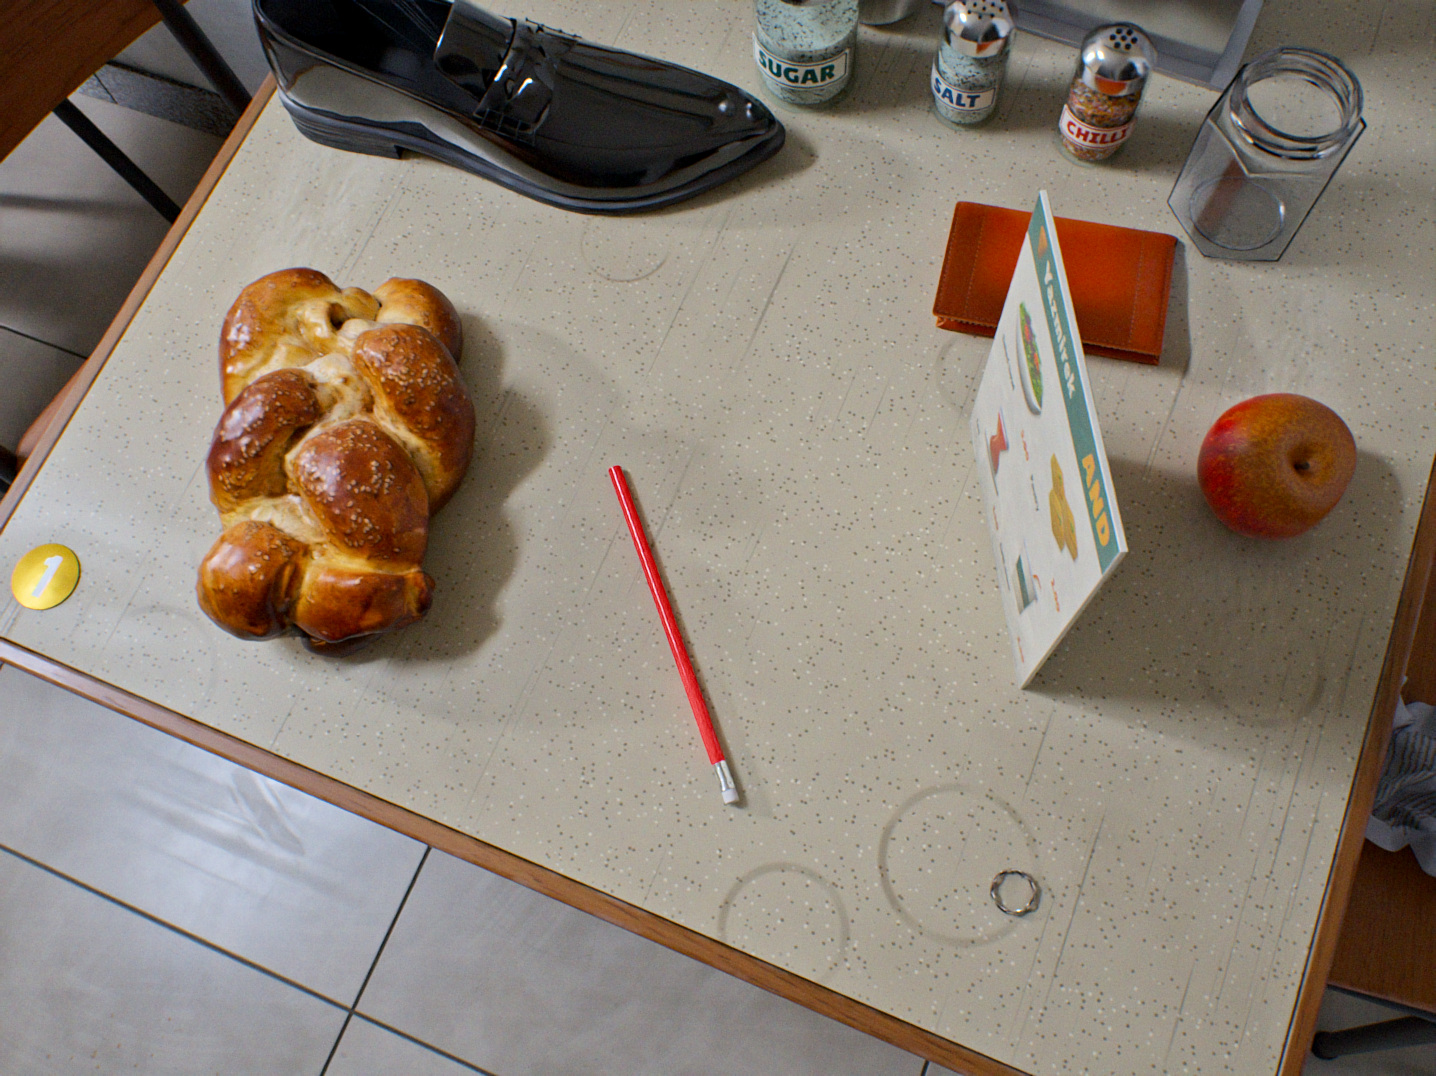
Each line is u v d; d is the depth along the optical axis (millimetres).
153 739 1425
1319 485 607
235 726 648
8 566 685
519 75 692
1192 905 591
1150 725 620
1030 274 510
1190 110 736
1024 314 527
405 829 625
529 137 707
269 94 782
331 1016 1315
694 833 616
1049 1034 576
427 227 741
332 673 654
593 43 723
